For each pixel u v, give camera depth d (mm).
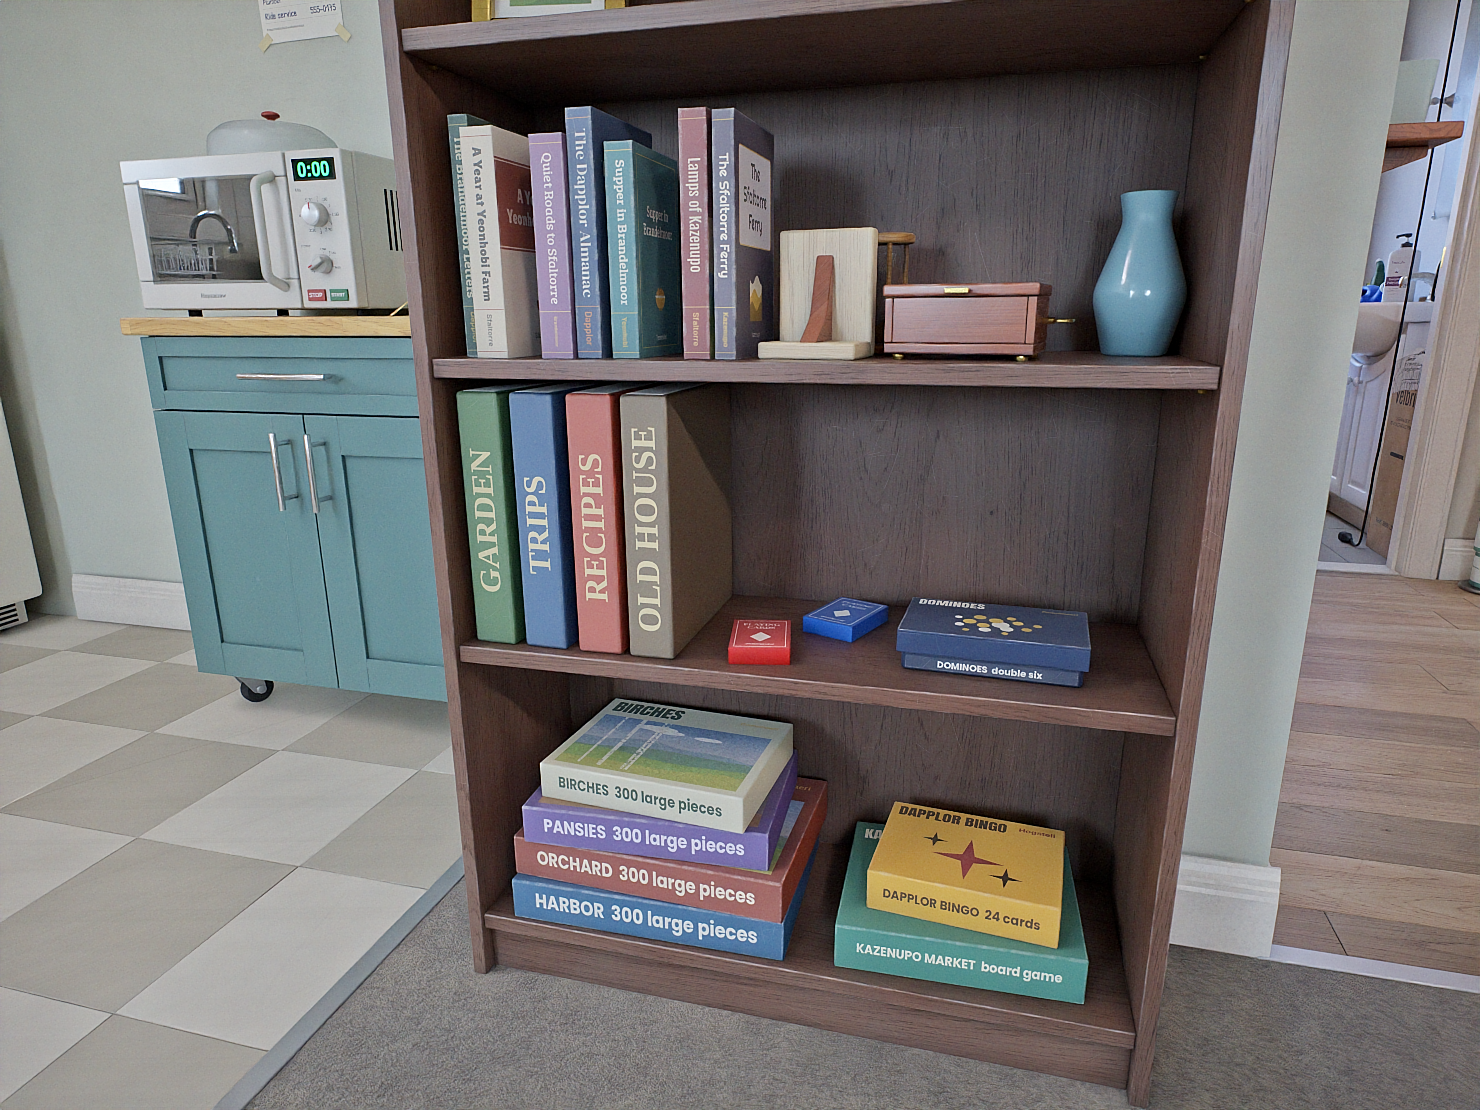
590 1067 999
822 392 1113
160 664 2153
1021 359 832
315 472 1651
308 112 1938
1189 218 930
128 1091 972
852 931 1012
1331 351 983
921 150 1016
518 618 1030
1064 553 1086
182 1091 972
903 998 993
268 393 1635
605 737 1153
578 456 949
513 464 997
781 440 1142
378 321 1528
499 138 902
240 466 1702
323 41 1889
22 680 2064
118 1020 1070
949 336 847
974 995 985
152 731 1809
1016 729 1157
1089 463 1053
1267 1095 959
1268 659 1080
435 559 1002
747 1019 1066
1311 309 978
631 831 1055
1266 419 1016
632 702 1255
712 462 1073
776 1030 1049
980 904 992
